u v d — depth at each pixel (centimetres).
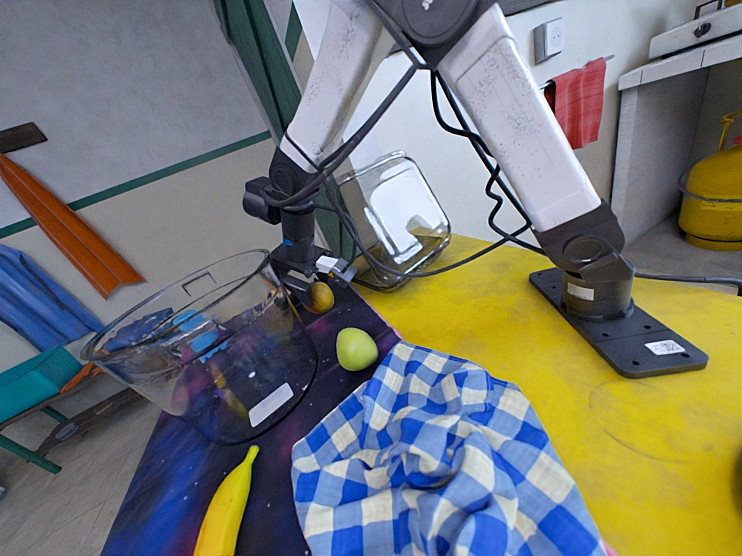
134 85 144.9
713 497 16.7
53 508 129.7
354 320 48.7
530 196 25.5
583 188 23.3
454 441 23.7
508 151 24.3
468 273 48.8
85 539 109.0
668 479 18.1
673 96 108.9
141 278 171.0
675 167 128.1
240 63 150.6
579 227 24.8
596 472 19.7
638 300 31.0
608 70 99.7
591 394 24.3
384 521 21.0
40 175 141.1
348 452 27.5
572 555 15.8
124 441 154.7
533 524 17.7
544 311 34.7
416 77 71.2
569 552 15.9
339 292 60.9
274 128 163.5
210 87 158.2
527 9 77.5
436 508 17.1
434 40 20.4
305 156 32.0
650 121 107.8
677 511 16.8
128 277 166.1
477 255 36.4
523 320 34.7
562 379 26.4
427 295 47.4
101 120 144.0
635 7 95.3
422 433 21.9
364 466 23.8
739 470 17.3
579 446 21.4
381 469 22.5
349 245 136.3
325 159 31.1
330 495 23.4
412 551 17.8
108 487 128.8
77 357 173.8
